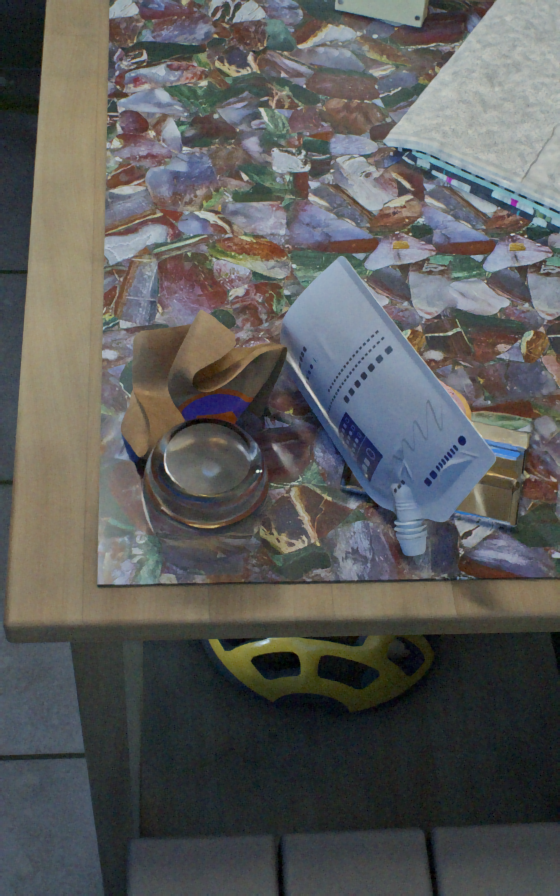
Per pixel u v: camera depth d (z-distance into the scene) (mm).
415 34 1144
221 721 1356
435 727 1373
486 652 1432
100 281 936
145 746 1333
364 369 791
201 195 996
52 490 823
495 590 806
